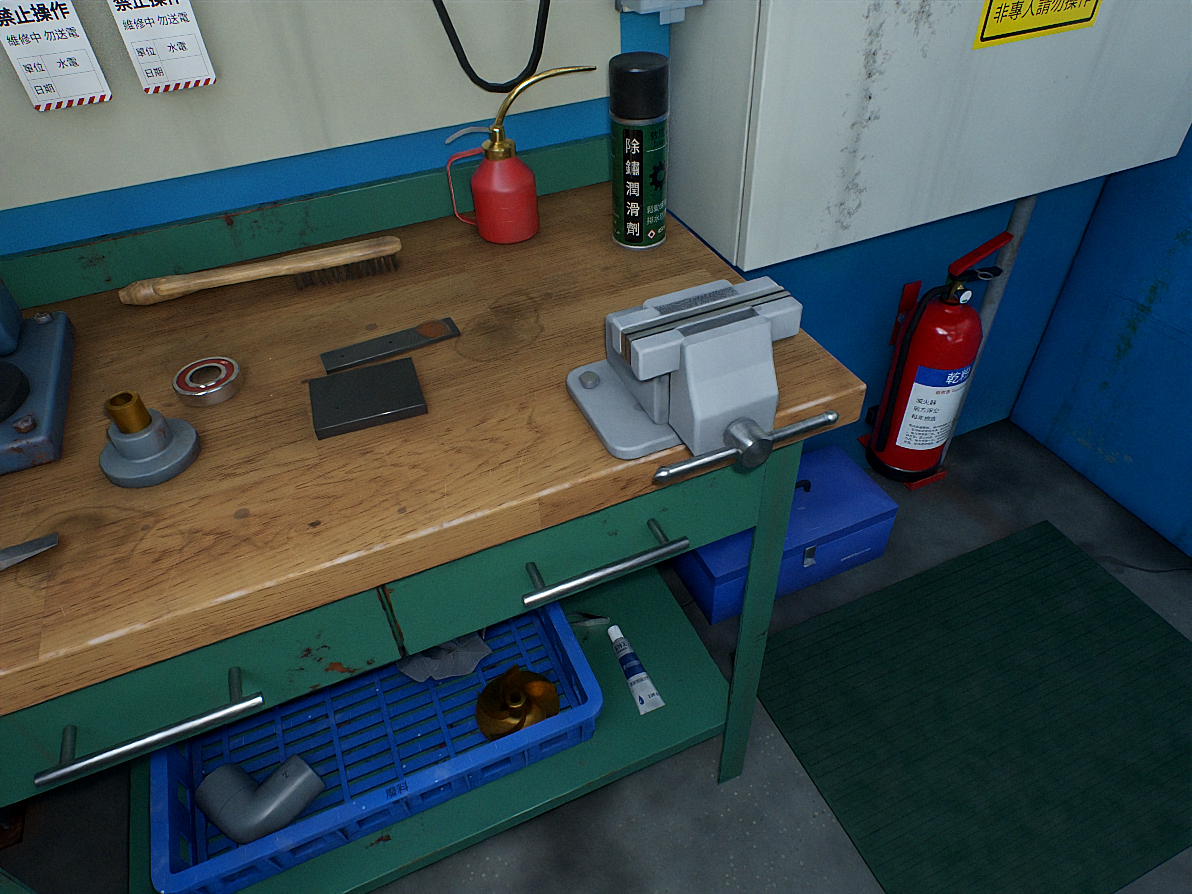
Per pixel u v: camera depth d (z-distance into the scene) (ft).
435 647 4.198
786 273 4.468
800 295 4.622
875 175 3.328
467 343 2.654
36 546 1.980
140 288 2.858
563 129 3.408
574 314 2.763
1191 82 3.774
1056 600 5.104
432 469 2.199
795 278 4.521
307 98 2.890
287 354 2.645
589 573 2.375
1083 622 4.973
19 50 2.418
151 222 2.975
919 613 5.068
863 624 5.022
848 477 5.251
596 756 3.776
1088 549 5.430
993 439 6.292
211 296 2.946
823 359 2.514
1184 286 4.825
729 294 2.052
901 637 4.936
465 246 3.166
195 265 3.073
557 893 3.936
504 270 3.011
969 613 5.054
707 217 3.505
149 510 2.120
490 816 3.584
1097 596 5.116
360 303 2.870
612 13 3.146
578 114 3.394
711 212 3.458
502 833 4.162
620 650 4.116
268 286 2.986
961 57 3.131
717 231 3.459
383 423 2.350
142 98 2.685
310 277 3.025
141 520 2.093
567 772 3.723
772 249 3.349
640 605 4.421
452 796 3.614
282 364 2.603
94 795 4.396
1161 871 3.910
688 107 3.371
